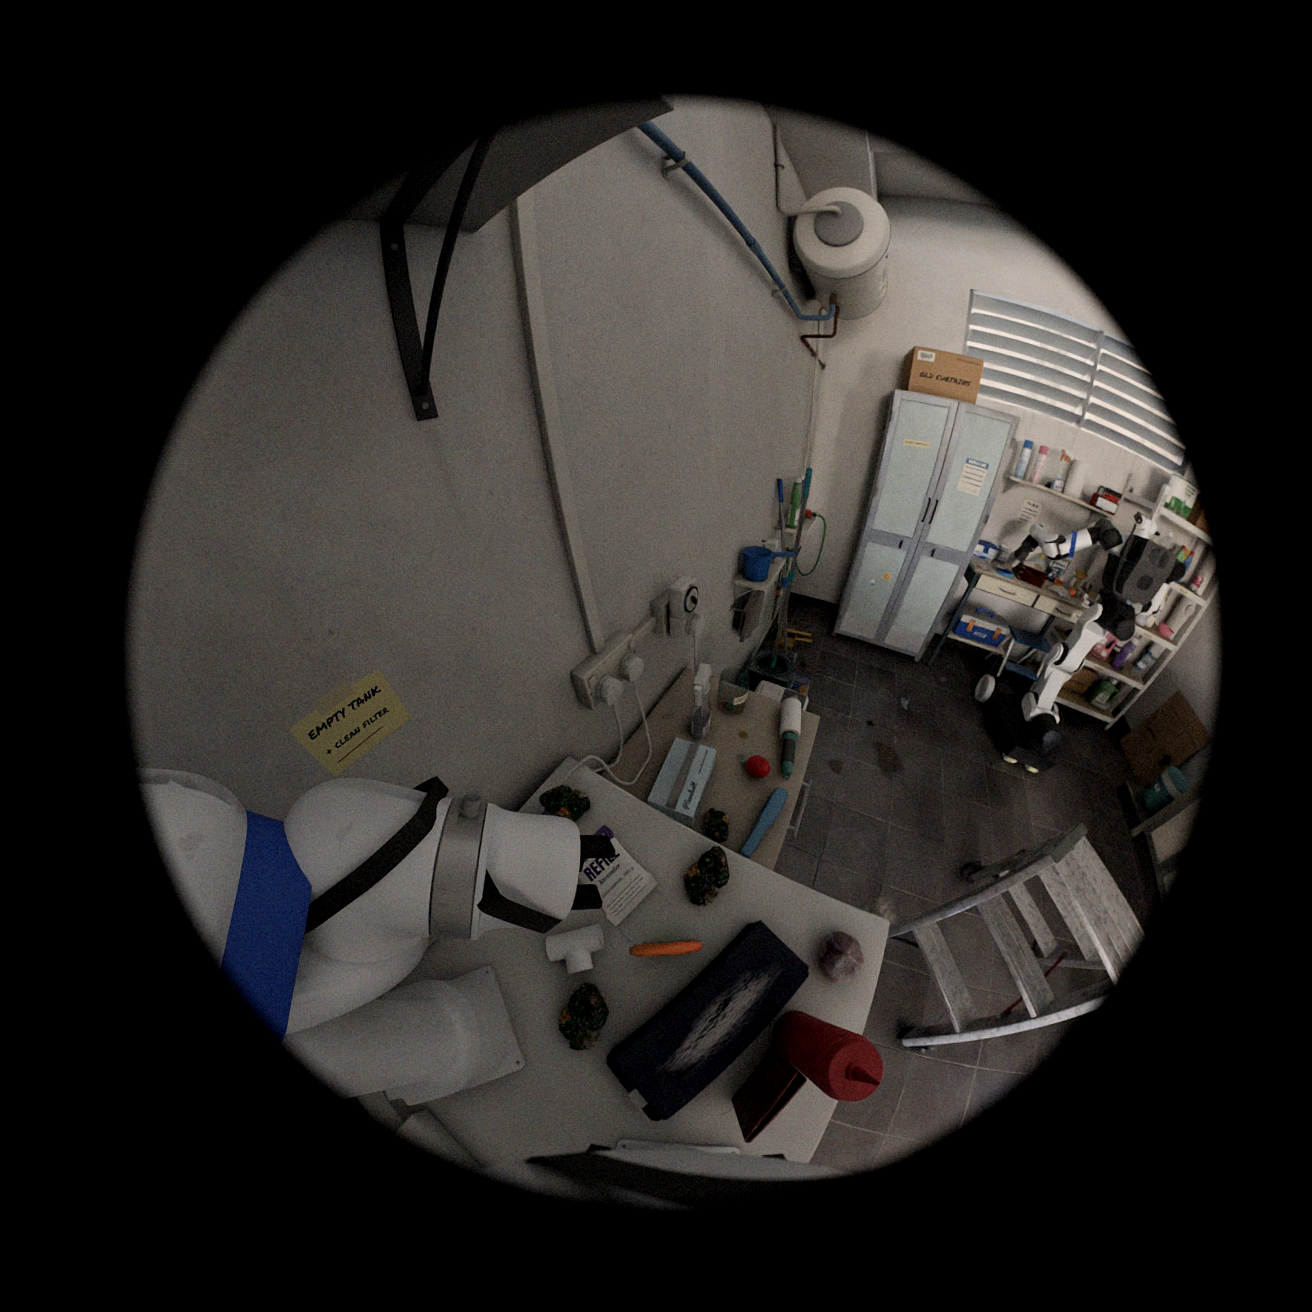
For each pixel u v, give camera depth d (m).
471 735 0.382
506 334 0.243
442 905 0.105
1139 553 0.632
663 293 0.391
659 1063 0.190
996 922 0.508
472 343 0.221
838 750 1.583
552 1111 0.160
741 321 0.630
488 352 0.238
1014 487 1.382
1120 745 1.219
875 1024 0.653
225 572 0.120
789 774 0.653
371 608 0.237
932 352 1.057
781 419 1.160
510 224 0.174
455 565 0.303
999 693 1.573
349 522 0.198
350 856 0.090
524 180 0.107
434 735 0.332
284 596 0.166
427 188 0.080
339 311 0.116
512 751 0.458
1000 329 0.957
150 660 0.075
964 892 0.933
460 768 0.376
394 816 0.114
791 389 1.171
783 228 0.622
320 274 0.087
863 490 1.977
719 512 0.884
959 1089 0.377
